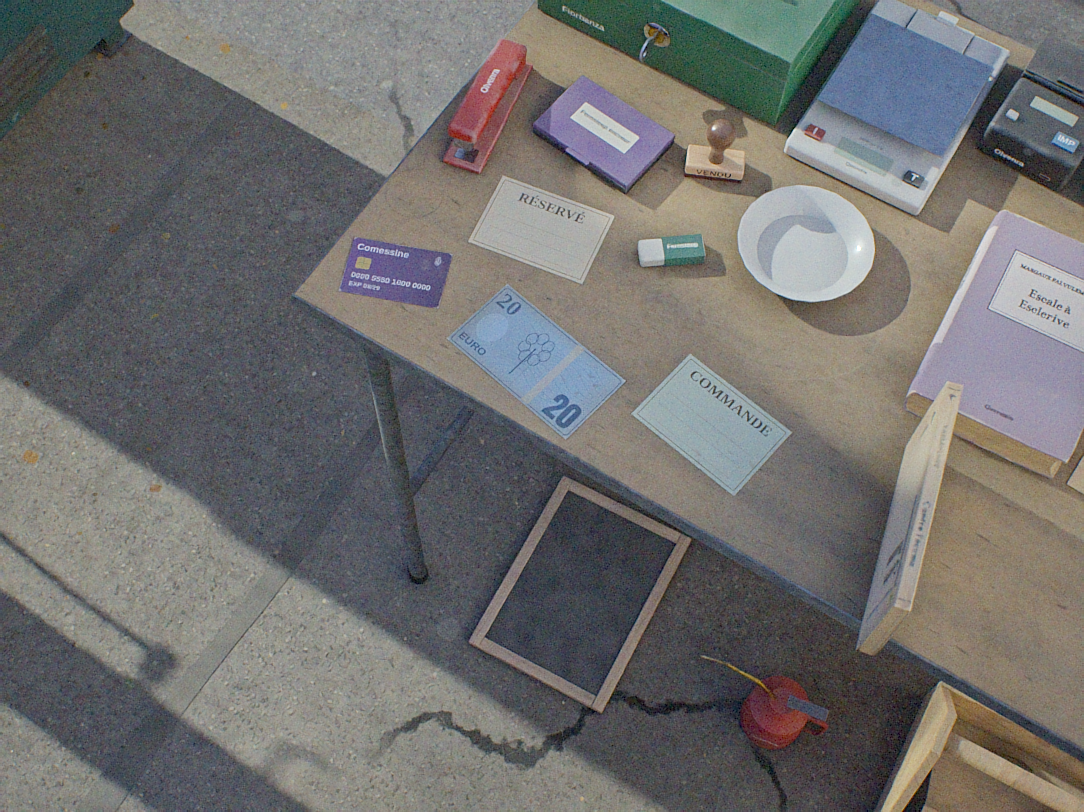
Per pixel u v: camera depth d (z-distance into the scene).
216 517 1.842
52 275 2.002
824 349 1.145
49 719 1.723
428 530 1.838
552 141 1.225
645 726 1.728
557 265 1.177
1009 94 1.216
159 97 2.143
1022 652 1.035
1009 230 1.159
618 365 1.137
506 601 1.790
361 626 1.780
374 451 1.887
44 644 1.764
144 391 1.922
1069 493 1.092
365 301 1.160
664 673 1.758
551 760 1.709
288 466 1.876
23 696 1.735
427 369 1.133
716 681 1.754
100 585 1.799
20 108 1.998
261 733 1.719
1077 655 1.035
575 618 1.782
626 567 1.813
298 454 1.884
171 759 1.703
